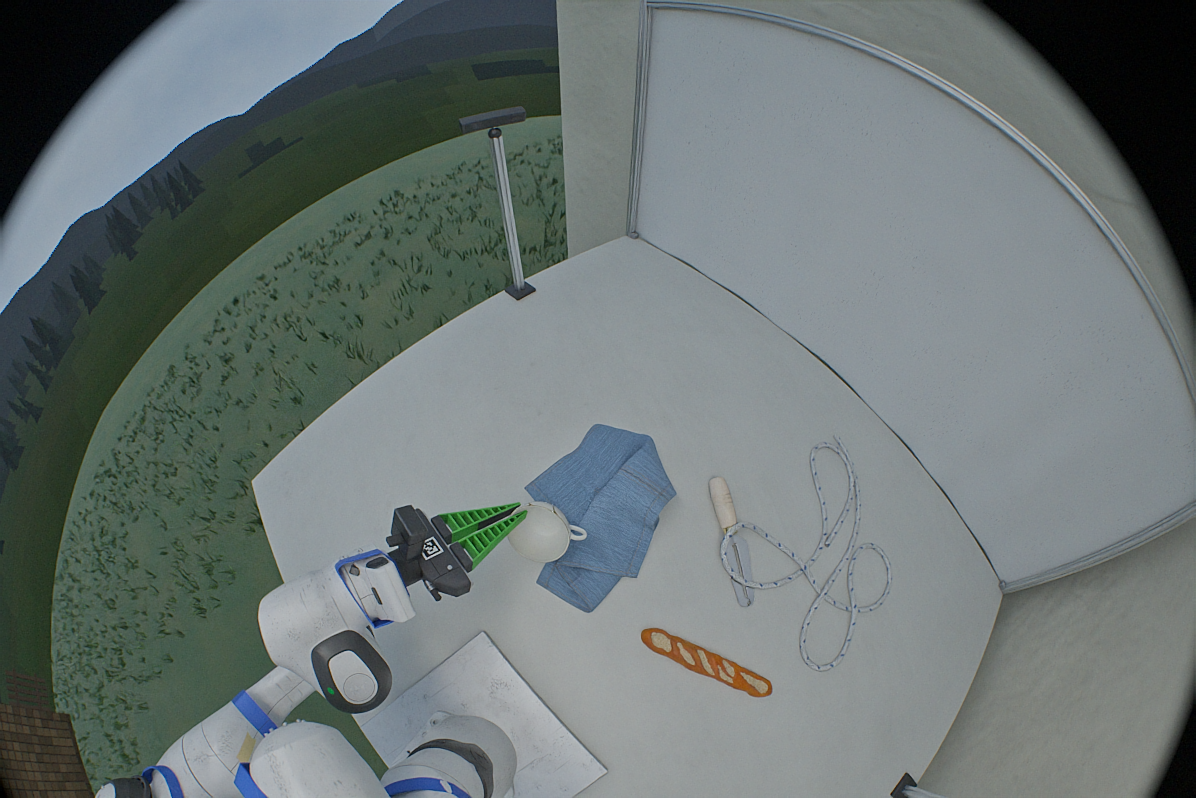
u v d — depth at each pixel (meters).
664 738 0.505
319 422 0.729
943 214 0.286
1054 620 0.338
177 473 1.748
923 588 0.565
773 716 0.506
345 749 0.211
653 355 0.766
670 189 0.732
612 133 0.811
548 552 0.567
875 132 0.266
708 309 0.826
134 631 1.286
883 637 0.538
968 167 0.173
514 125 4.126
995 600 0.532
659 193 0.770
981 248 0.261
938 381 0.517
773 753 0.482
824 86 0.255
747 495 0.647
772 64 0.277
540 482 0.658
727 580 0.594
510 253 0.736
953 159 0.187
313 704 1.273
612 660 0.553
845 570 0.590
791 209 0.546
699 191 0.684
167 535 1.567
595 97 0.708
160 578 1.452
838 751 0.468
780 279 0.708
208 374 2.111
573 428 0.700
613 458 0.656
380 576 0.329
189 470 1.750
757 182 0.553
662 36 0.335
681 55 0.364
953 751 0.428
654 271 0.884
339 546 0.623
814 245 0.568
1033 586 0.471
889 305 0.523
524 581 0.600
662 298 0.839
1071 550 0.304
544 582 0.596
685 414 0.710
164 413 2.014
